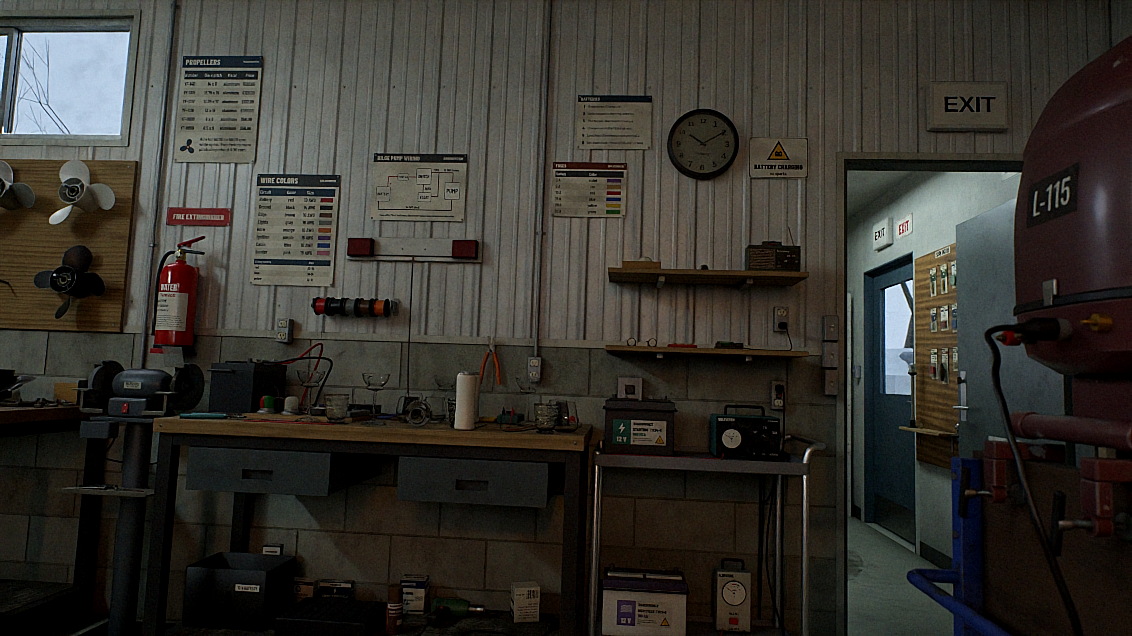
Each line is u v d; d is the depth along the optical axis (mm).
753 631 2653
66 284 2992
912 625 3229
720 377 2881
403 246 3016
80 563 2927
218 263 3102
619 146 3002
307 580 2830
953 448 4124
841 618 2756
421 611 2741
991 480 1196
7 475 3078
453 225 3036
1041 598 1128
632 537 2848
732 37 3017
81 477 3050
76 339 3113
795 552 2795
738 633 2626
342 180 3094
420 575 2819
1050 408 3036
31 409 2622
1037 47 2916
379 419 2734
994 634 1006
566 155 3027
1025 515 1179
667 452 2603
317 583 2848
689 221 2954
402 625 2615
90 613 2988
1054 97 1200
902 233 5014
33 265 3139
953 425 4134
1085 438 1027
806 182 2934
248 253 3095
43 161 3184
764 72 2994
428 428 2389
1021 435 1196
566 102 3049
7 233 3164
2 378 2752
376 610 2576
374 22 3150
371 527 2933
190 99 3175
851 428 6018
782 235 2922
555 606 2845
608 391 2911
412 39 3131
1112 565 968
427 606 2813
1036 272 1144
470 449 2340
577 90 3050
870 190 5342
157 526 2395
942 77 2934
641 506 2857
